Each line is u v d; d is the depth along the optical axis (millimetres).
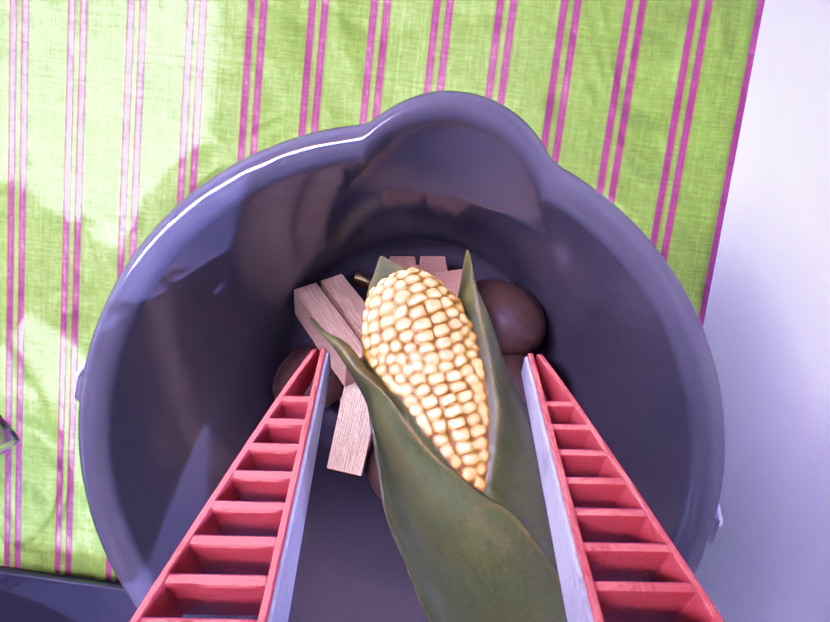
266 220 308
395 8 476
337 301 444
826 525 321
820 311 348
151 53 492
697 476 270
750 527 393
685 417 273
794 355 368
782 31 427
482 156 279
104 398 282
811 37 390
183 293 306
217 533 127
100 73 497
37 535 562
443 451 155
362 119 490
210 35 487
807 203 373
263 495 134
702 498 269
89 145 506
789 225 390
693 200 484
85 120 503
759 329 411
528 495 158
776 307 393
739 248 452
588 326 363
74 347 533
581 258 300
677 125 476
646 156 481
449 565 157
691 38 466
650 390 303
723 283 471
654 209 487
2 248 524
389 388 163
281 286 423
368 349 170
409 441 157
